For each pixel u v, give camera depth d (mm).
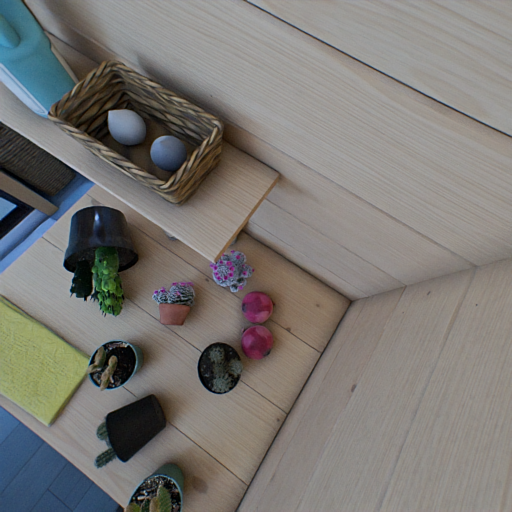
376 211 384
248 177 437
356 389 450
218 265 706
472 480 215
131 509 521
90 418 662
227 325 742
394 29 200
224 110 393
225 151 449
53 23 473
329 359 658
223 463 648
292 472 482
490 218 285
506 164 233
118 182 423
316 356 730
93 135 418
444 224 329
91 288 659
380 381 400
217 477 640
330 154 343
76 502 1328
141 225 815
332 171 368
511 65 182
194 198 421
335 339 710
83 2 381
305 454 477
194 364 709
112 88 408
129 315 737
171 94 376
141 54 398
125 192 418
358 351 533
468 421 242
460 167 257
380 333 493
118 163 341
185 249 800
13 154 1437
